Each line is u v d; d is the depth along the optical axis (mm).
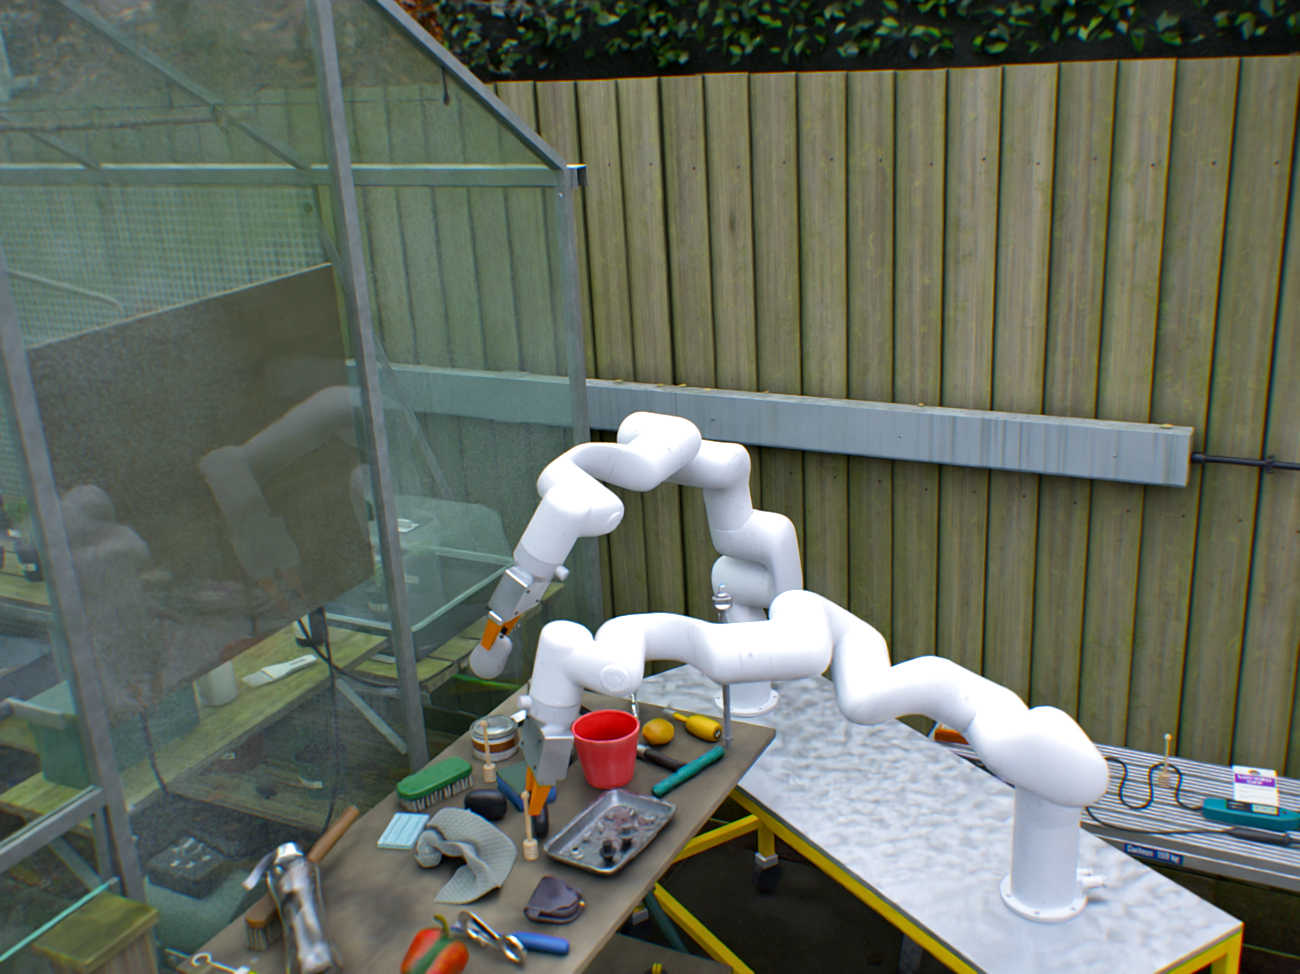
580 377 2741
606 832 2087
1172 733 2817
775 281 2888
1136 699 2837
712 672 1890
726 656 1873
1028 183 2581
